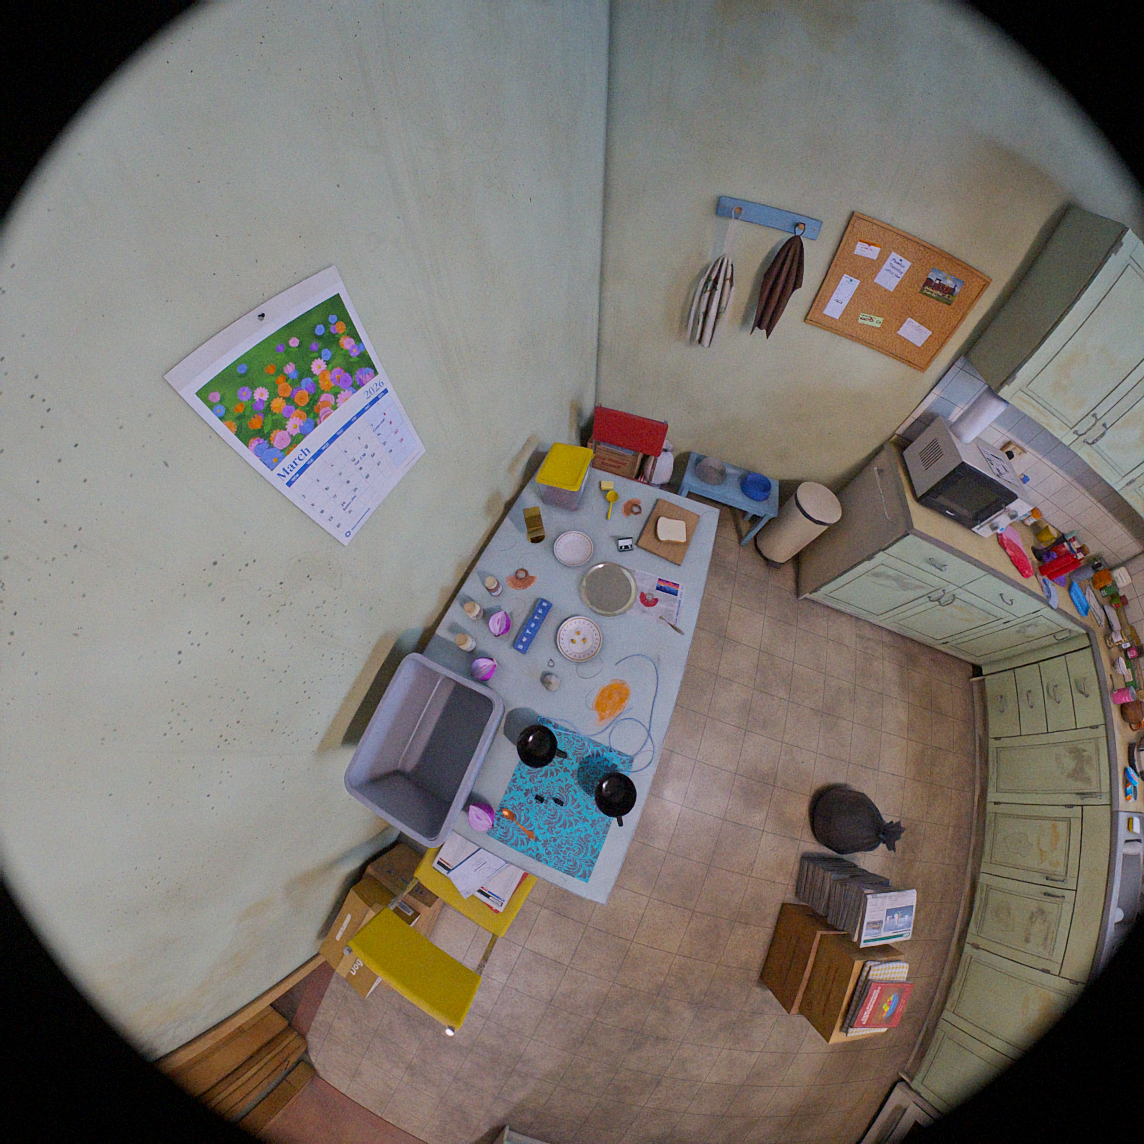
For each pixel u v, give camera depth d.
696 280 1.096
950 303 0.670
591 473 1.266
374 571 0.671
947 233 0.518
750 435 1.612
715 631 1.668
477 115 0.365
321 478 0.468
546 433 1.355
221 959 0.271
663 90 0.557
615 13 0.363
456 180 0.427
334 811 0.699
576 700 0.839
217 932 0.287
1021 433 0.791
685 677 1.548
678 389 1.577
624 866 1.114
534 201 0.643
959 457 0.813
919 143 0.366
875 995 0.395
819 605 1.725
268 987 0.381
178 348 0.205
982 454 0.822
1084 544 0.791
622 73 0.538
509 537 1.112
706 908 0.993
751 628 1.670
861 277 0.792
